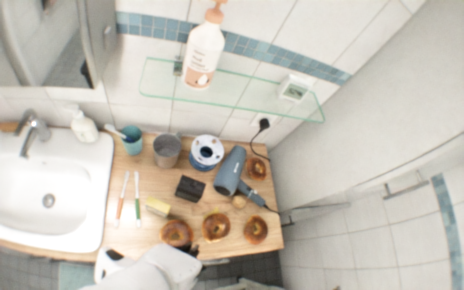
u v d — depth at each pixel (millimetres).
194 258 349
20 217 481
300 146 756
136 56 417
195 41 314
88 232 475
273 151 944
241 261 1404
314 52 456
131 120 637
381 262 728
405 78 374
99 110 565
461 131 251
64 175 611
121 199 565
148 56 423
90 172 553
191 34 317
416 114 352
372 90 467
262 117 689
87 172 573
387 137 425
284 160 852
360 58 473
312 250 1178
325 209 840
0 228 347
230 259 1382
